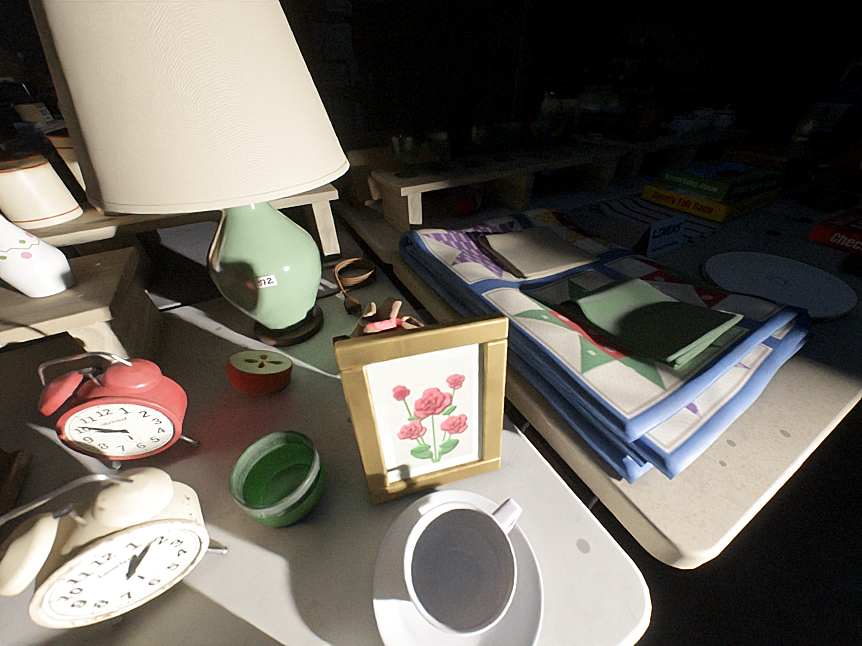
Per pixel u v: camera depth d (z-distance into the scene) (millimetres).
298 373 495
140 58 256
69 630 268
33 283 397
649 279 631
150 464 383
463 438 340
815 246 821
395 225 926
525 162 953
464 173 862
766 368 434
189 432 416
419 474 348
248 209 425
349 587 291
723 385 410
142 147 280
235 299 458
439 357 284
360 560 307
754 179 950
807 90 4179
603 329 498
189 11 257
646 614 275
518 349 483
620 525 987
